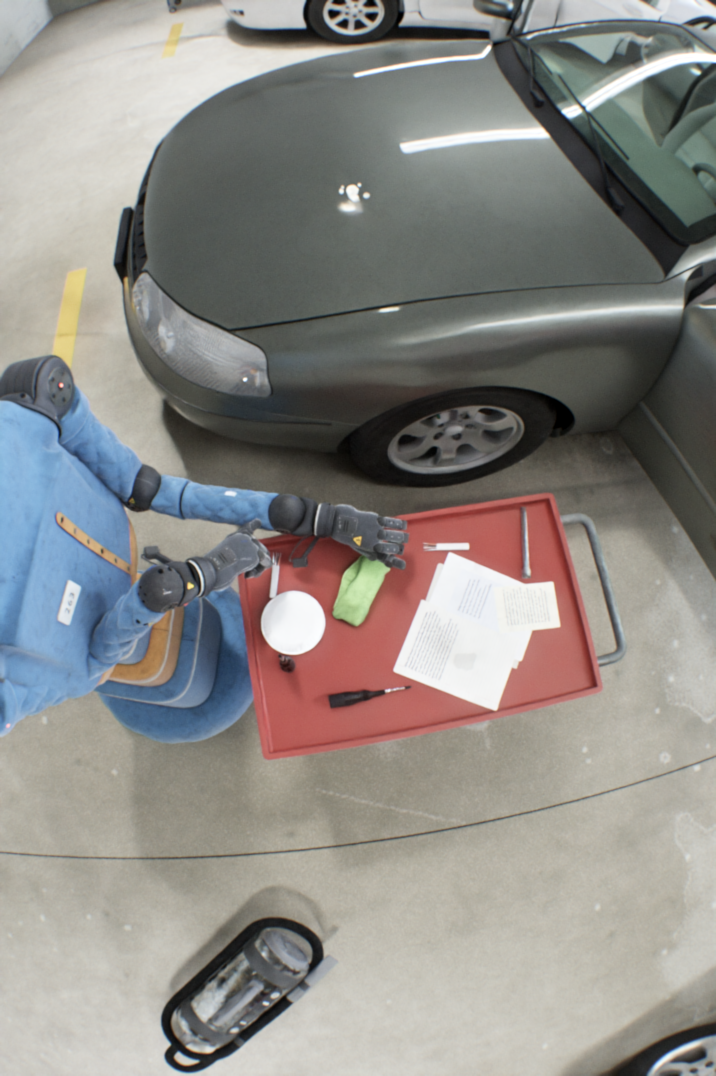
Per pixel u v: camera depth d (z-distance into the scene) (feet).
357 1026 4.909
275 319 4.391
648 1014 4.710
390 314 4.239
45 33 13.217
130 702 5.487
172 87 10.083
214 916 5.343
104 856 5.528
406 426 5.308
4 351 7.613
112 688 4.644
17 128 10.096
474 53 5.240
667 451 5.062
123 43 11.583
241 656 5.634
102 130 9.573
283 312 4.382
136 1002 4.959
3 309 7.903
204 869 5.510
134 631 2.943
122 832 5.620
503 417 5.482
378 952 5.208
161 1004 4.967
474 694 3.502
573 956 5.083
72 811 5.678
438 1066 4.688
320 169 4.652
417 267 4.244
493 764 5.821
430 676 3.541
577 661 3.550
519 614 3.643
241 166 4.890
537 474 6.815
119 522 3.419
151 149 9.132
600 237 4.090
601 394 4.854
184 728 5.434
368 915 5.348
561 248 4.108
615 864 5.406
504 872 5.452
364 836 5.620
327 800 5.743
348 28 10.117
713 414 4.246
